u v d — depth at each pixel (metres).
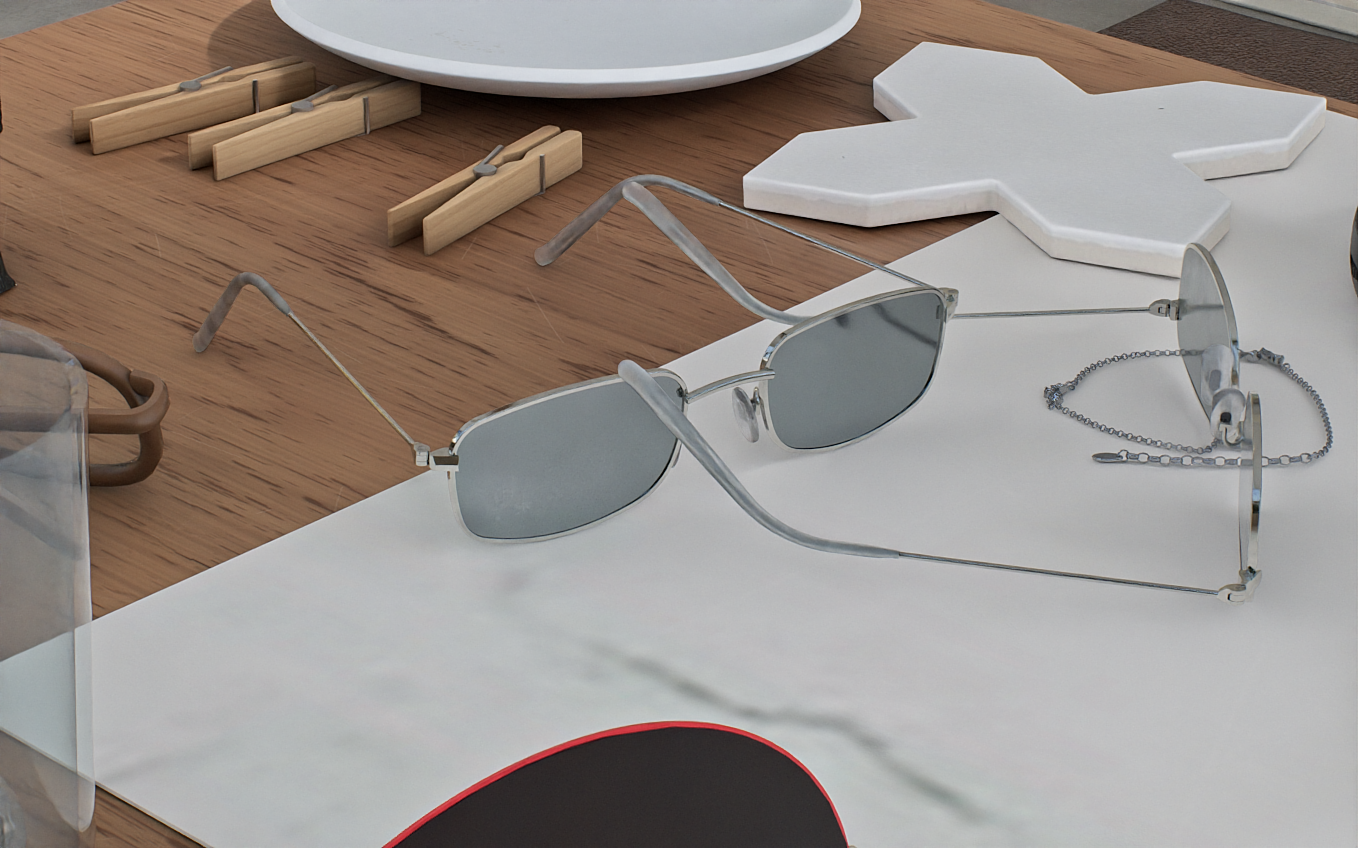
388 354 0.826
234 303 0.854
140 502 0.754
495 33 1.005
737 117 0.973
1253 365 0.816
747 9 1.035
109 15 1.056
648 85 0.943
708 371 0.813
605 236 0.893
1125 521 0.742
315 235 0.894
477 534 0.725
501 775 0.442
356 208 0.911
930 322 0.781
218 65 1.014
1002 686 0.677
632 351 0.828
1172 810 0.635
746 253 0.883
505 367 0.819
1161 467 0.766
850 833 0.628
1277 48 3.198
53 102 0.985
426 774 0.647
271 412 0.796
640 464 0.739
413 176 0.932
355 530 0.739
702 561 0.726
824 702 0.672
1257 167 0.926
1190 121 0.939
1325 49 3.192
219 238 0.892
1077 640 0.694
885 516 0.745
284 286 0.864
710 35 1.009
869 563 0.725
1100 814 0.634
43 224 0.901
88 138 0.956
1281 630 0.697
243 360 0.823
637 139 0.957
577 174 0.933
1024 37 1.035
